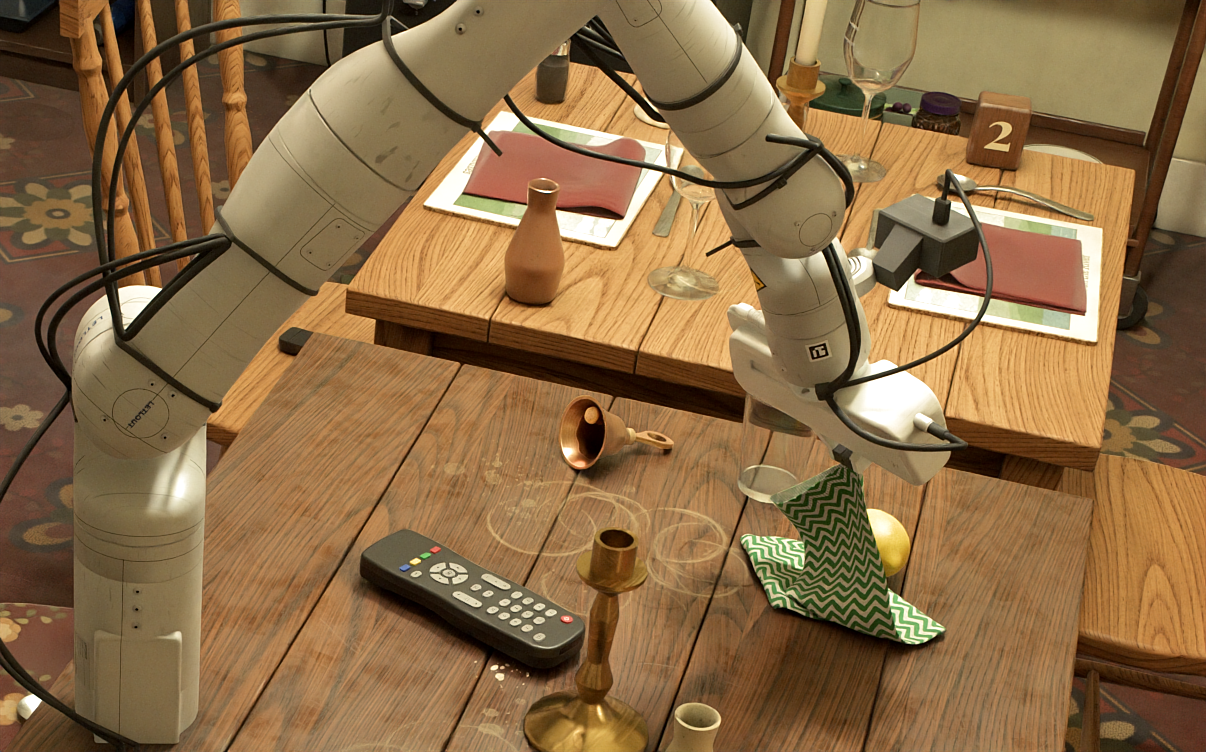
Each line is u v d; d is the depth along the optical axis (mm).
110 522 1623
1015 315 2422
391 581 1902
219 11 2793
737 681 1868
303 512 2010
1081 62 4340
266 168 1484
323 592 1923
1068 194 2694
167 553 1643
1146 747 3124
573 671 1859
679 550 2015
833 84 4150
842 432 1841
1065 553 2068
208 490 2024
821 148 1601
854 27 2582
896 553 1972
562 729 1770
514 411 2182
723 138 1572
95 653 1684
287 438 2106
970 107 4382
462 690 1826
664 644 1900
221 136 4426
